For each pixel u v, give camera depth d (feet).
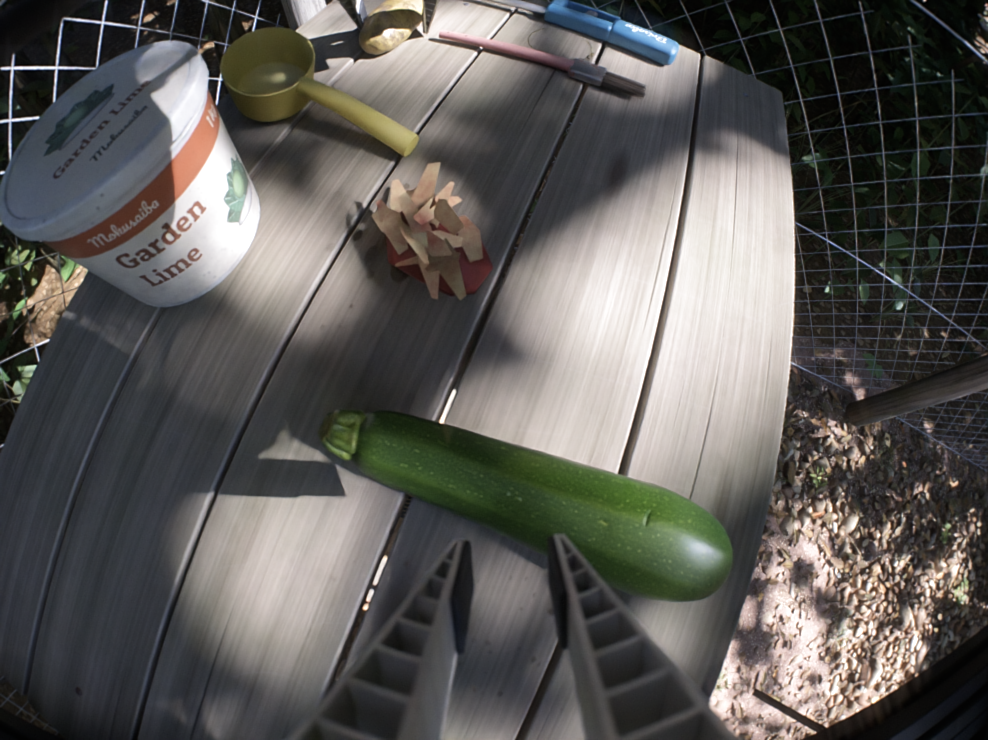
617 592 0.624
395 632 0.239
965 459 3.443
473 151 0.889
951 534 3.152
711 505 0.673
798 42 2.735
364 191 0.845
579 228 0.839
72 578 0.556
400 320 0.752
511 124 0.925
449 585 0.291
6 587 0.517
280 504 0.641
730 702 2.668
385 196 0.838
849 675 2.731
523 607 0.615
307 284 0.770
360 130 0.905
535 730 0.544
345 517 0.642
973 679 0.422
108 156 0.425
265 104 0.806
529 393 0.725
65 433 0.641
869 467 3.413
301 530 0.630
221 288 0.761
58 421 0.647
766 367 0.762
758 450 0.708
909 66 2.020
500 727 0.547
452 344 0.743
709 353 0.764
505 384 0.728
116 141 0.435
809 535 3.097
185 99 0.456
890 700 0.508
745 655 2.790
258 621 0.576
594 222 0.846
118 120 0.450
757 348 0.774
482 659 0.585
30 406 0.649
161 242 0.567
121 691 0.498
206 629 0.561
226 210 0.665
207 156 0.564
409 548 0.636
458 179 0.860
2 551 0.541
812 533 3.163
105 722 0.468
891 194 2.595
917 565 3.037
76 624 0.527
